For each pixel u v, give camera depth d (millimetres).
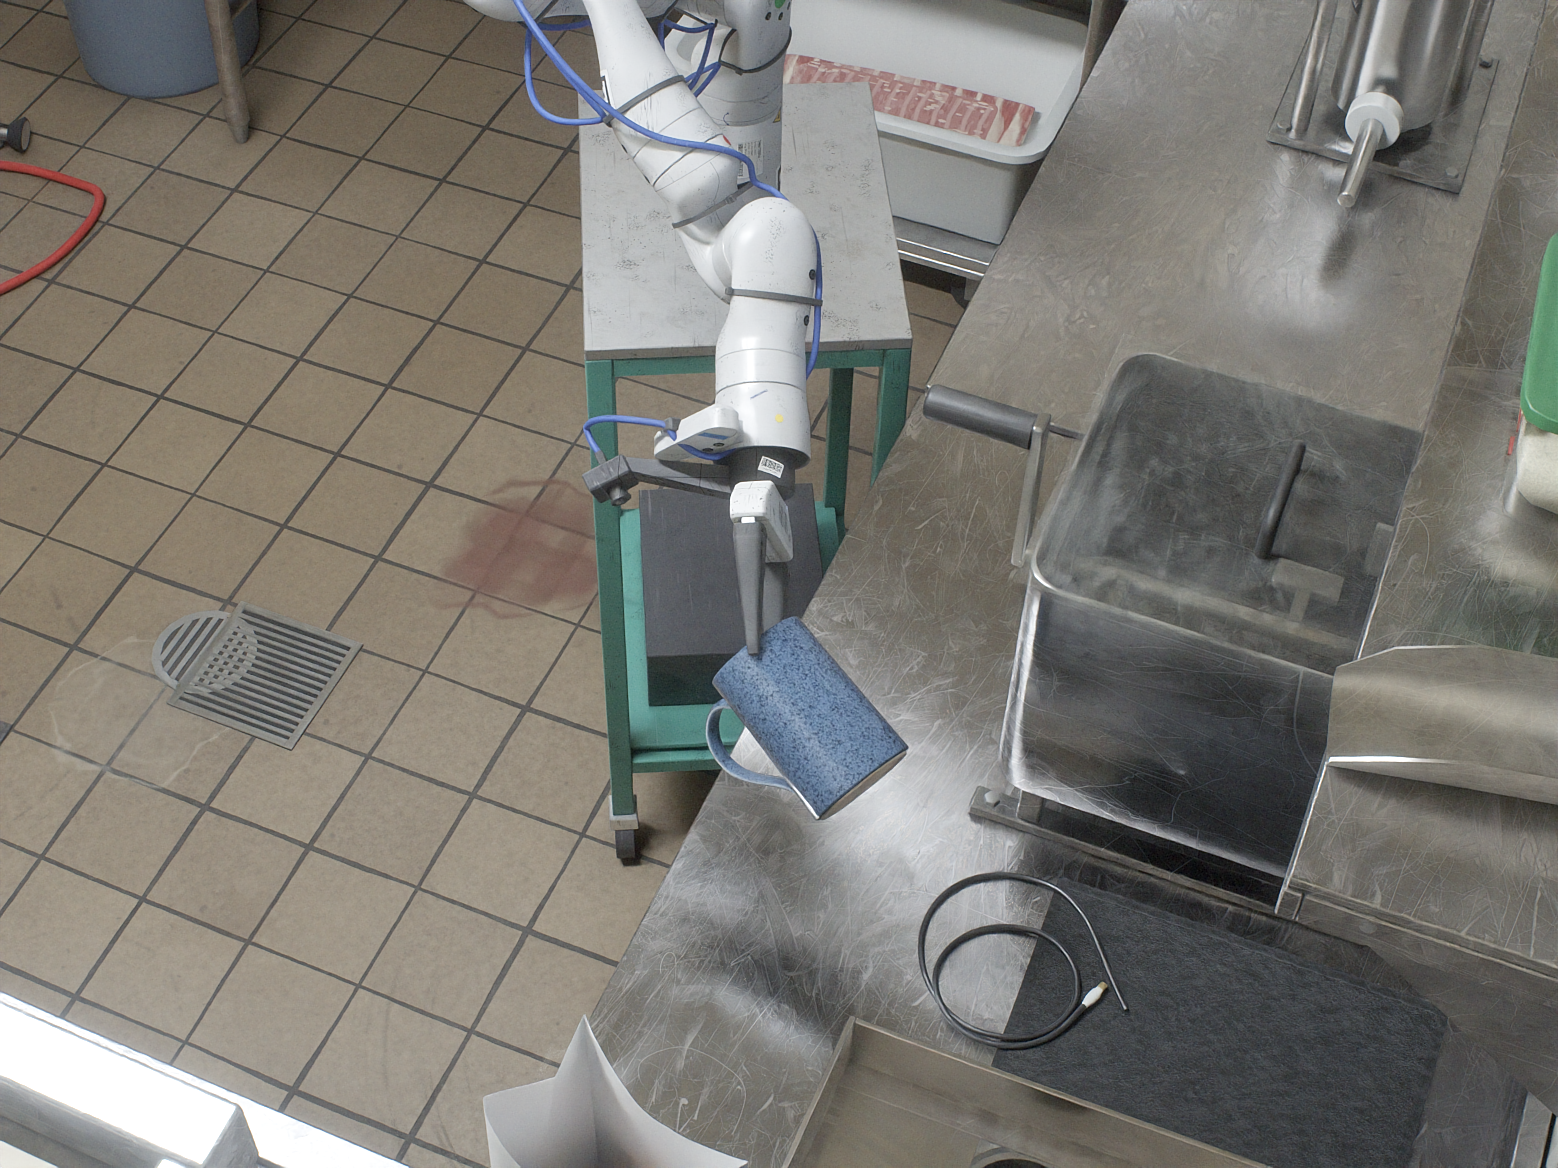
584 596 3162
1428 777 1206
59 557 3197
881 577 2007
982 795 1840
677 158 1707
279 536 3228
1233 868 1810
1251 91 2483
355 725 3010
